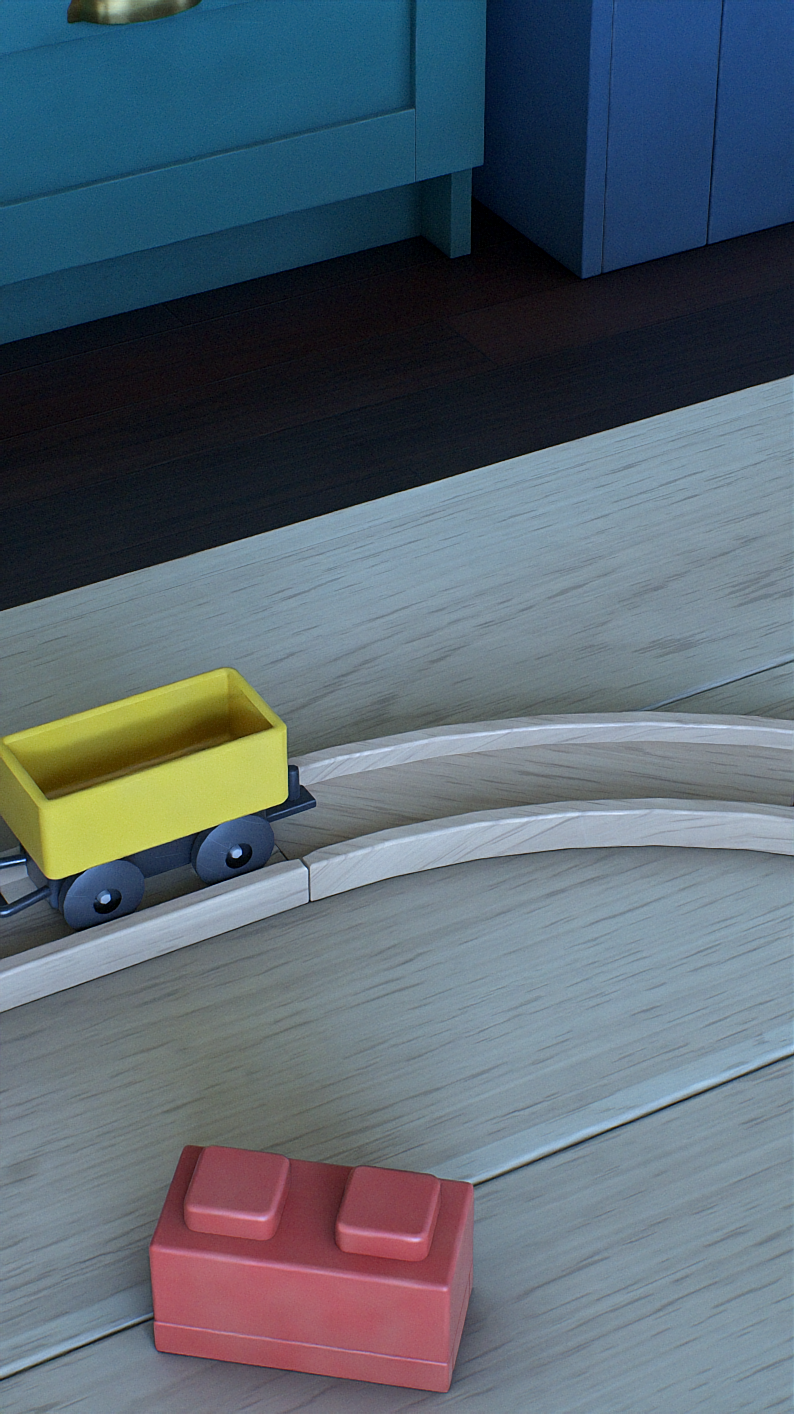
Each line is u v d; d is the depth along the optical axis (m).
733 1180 0.662
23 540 1.893
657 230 2.192
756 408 0.941
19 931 0.723
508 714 0.806
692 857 0.756
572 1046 0.698
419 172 2.127
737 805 0.754
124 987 0.715
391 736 0.778
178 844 0.726
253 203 2.069
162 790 0.704
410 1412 0.608
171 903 0.722
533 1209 0.655
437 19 2.065
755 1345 0.622
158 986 0.716
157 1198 0.658
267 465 1.967
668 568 0.865
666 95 2.129
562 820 0.752
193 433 2.001
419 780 0.772
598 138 2.118
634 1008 0.709
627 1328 0.626
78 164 1.991
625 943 0.728
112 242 2.028
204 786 0.710
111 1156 0.668
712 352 2.091
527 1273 0.639
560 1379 0.615
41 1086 0.687
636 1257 0.643
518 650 0.831
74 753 0.723
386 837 0.743
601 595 0.854
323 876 0.738
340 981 0.717
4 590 1.846
